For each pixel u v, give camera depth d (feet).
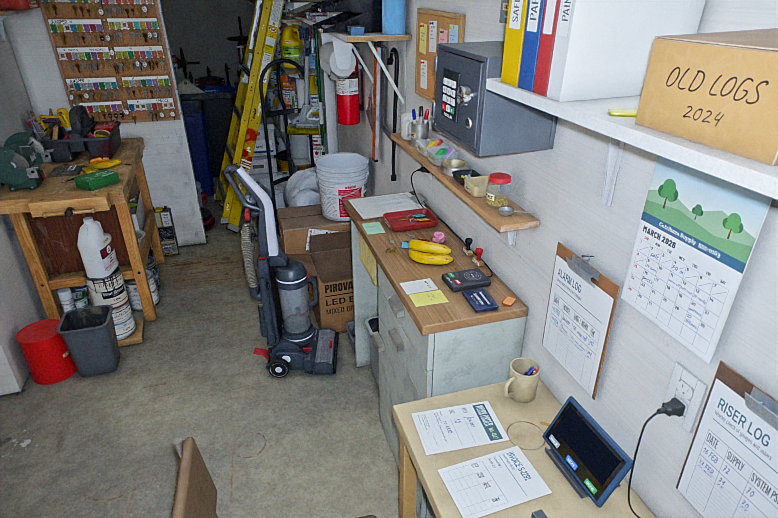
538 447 4.280
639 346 3.657
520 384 4.624
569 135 4.071
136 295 10.266
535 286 4.854
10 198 8.273
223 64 21.853
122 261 9.709
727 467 3.046
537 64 2.984
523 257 4.989
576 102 2.821
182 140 11.775
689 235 3.049
